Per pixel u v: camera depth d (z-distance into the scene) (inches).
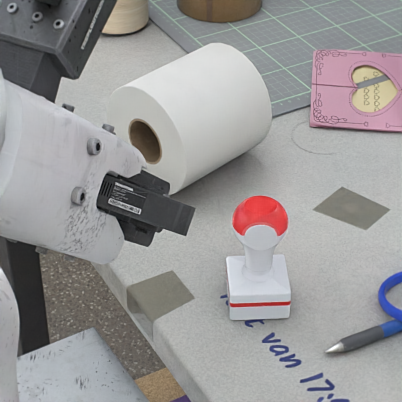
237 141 34.63
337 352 29.31
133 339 74.13
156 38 44.05
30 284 51.66
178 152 33.14
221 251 32.85
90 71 41.85
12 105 13.09
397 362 29.00
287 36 43.96
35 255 50.81
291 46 43.26
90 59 42.62
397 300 31.03
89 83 41.10
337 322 30.28
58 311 76.45
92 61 42.49
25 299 52.03
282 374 28.64
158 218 15.74
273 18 45.26
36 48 15.10
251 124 34.78
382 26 44.66
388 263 32.38
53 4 15.17
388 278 31.29
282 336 29.82
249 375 28.62
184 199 35.03
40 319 53.28
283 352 29.28
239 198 35.07
